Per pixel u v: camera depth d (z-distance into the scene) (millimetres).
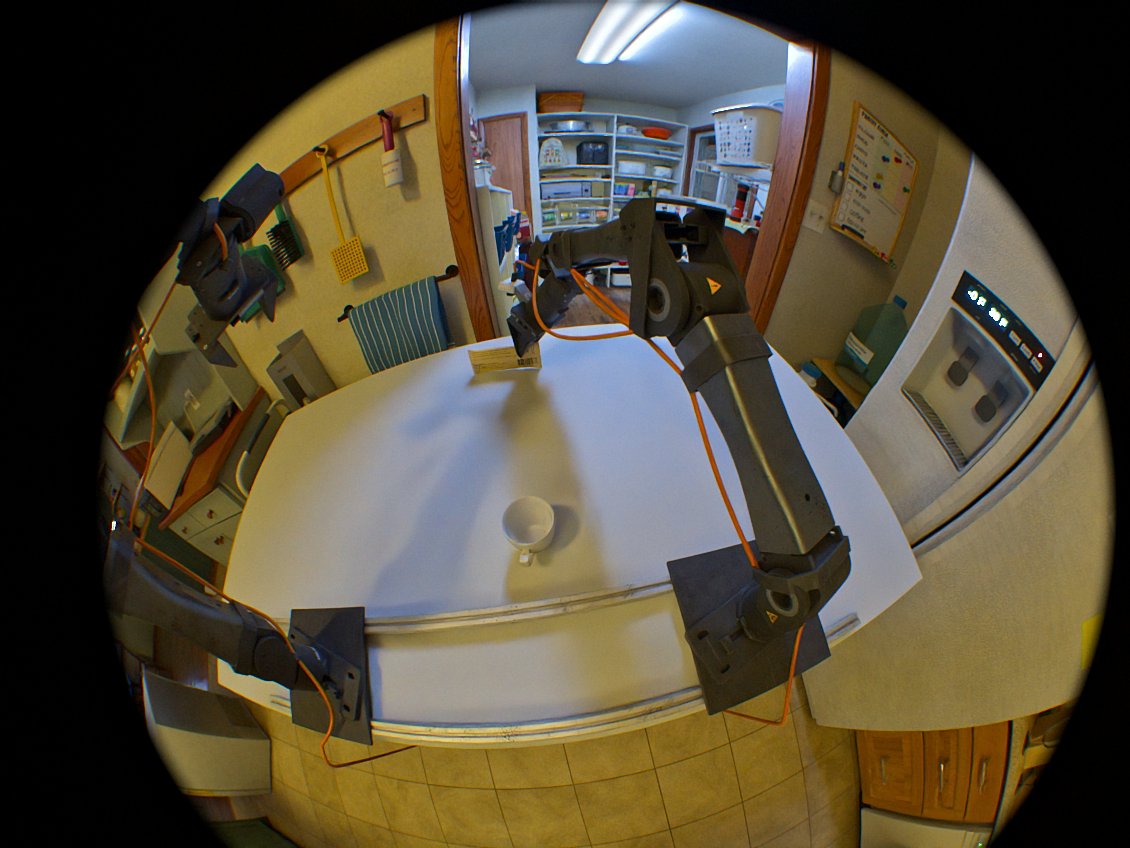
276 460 458
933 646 343
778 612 218
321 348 554
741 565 344
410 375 589
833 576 187
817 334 927
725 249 174
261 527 358
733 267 179
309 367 537
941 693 277
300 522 374
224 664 179
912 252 426
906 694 390
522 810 670
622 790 739
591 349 623
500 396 531
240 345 330
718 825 627
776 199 481
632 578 361
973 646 223
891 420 459
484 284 624
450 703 269
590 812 685
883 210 330
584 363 590
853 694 594
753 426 193
